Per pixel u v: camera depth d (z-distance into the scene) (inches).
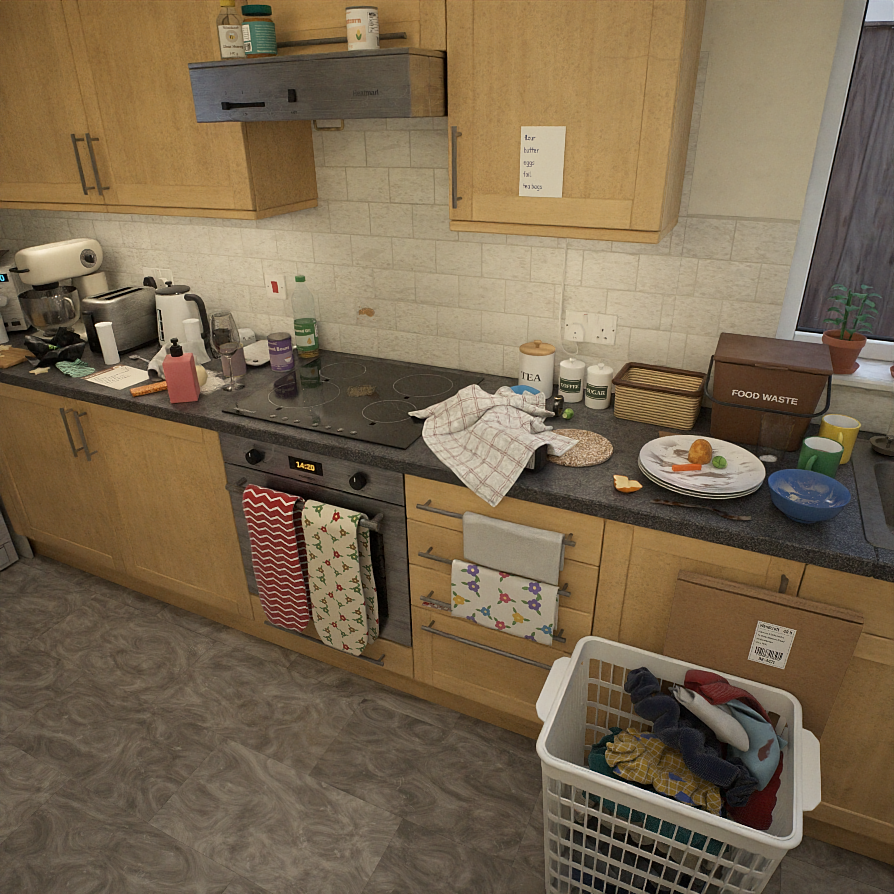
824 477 53.20
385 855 64.28
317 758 74.31
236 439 72.28
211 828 66.92
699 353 69.75
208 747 75.74
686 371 69.50
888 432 64.97
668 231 59.86
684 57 50.62
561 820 50.40
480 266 76.26
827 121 61.44
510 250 73.90
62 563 107.61
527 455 57.90
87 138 75.55
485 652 69.94
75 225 102.27
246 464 73.32
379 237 80.28
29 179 85.10
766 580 52.30
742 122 59.45
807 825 64.22
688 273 66.83
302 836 66.11
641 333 71.52
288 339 82.68
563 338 75.64
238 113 59.86
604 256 69.73
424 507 62.64
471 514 60.62
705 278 66.33
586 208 56.68
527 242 72.67
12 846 65.10
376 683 84.09
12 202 88.48
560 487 57.24
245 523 77.90
